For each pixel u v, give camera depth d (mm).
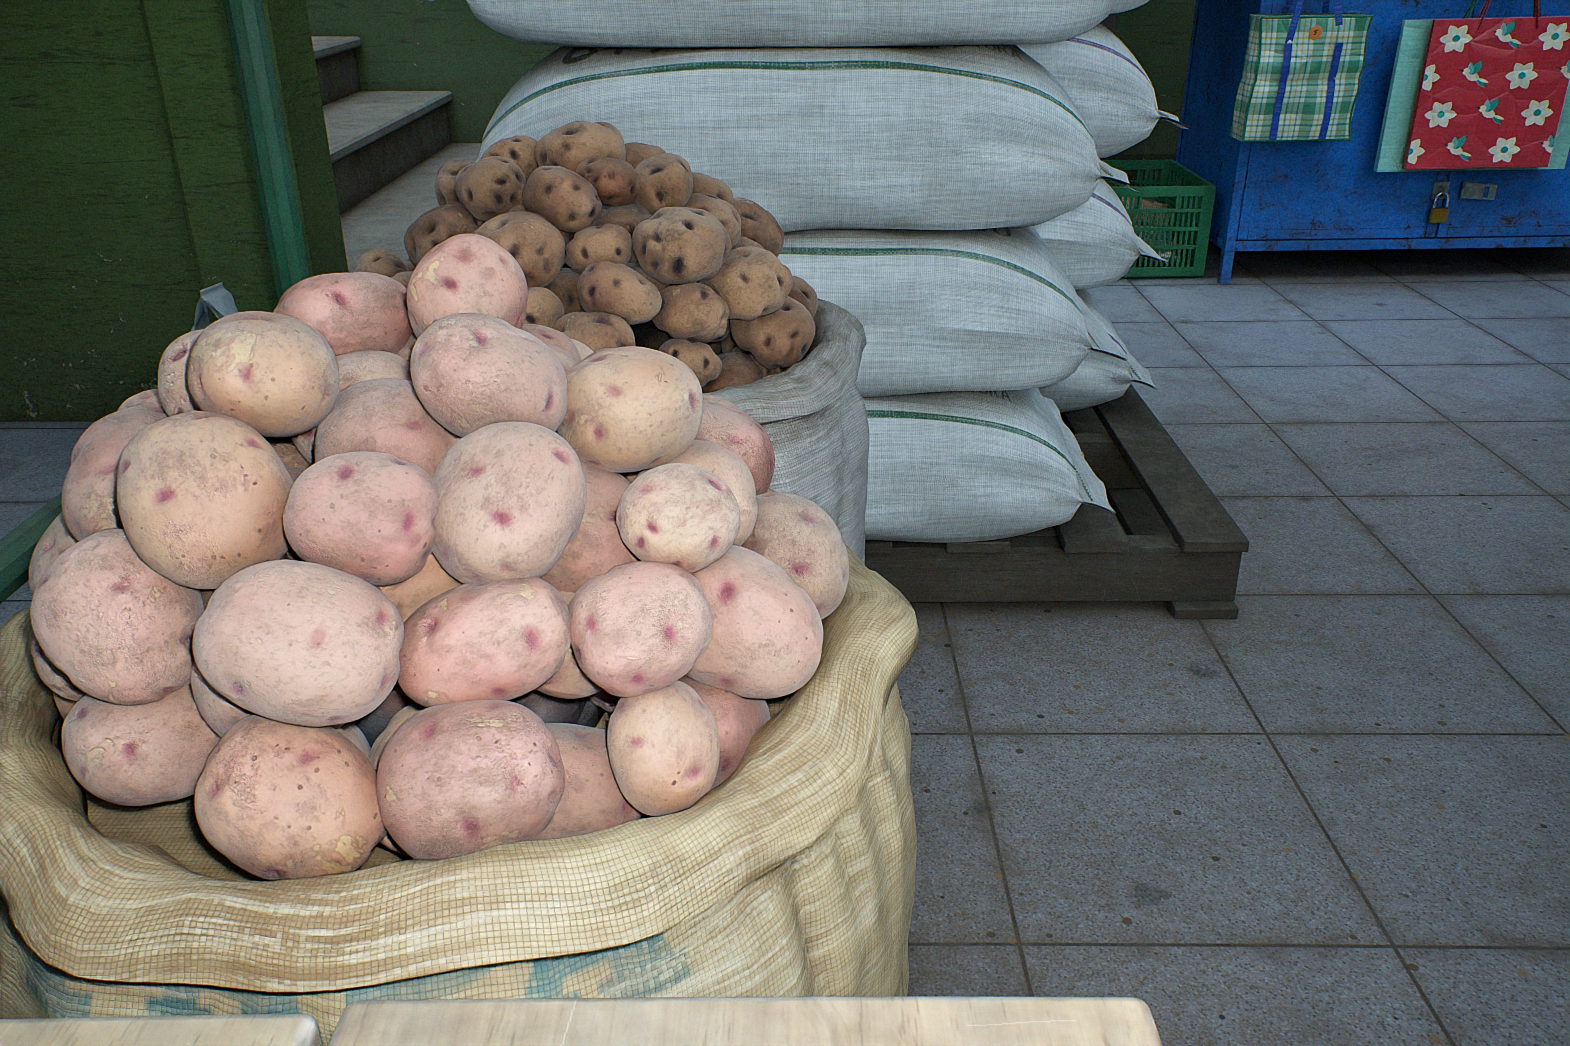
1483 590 2140
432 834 557
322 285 733
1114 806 1623
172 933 536
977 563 2039
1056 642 1992
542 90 1705
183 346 683
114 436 676
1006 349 1829
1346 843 1558
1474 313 3623
